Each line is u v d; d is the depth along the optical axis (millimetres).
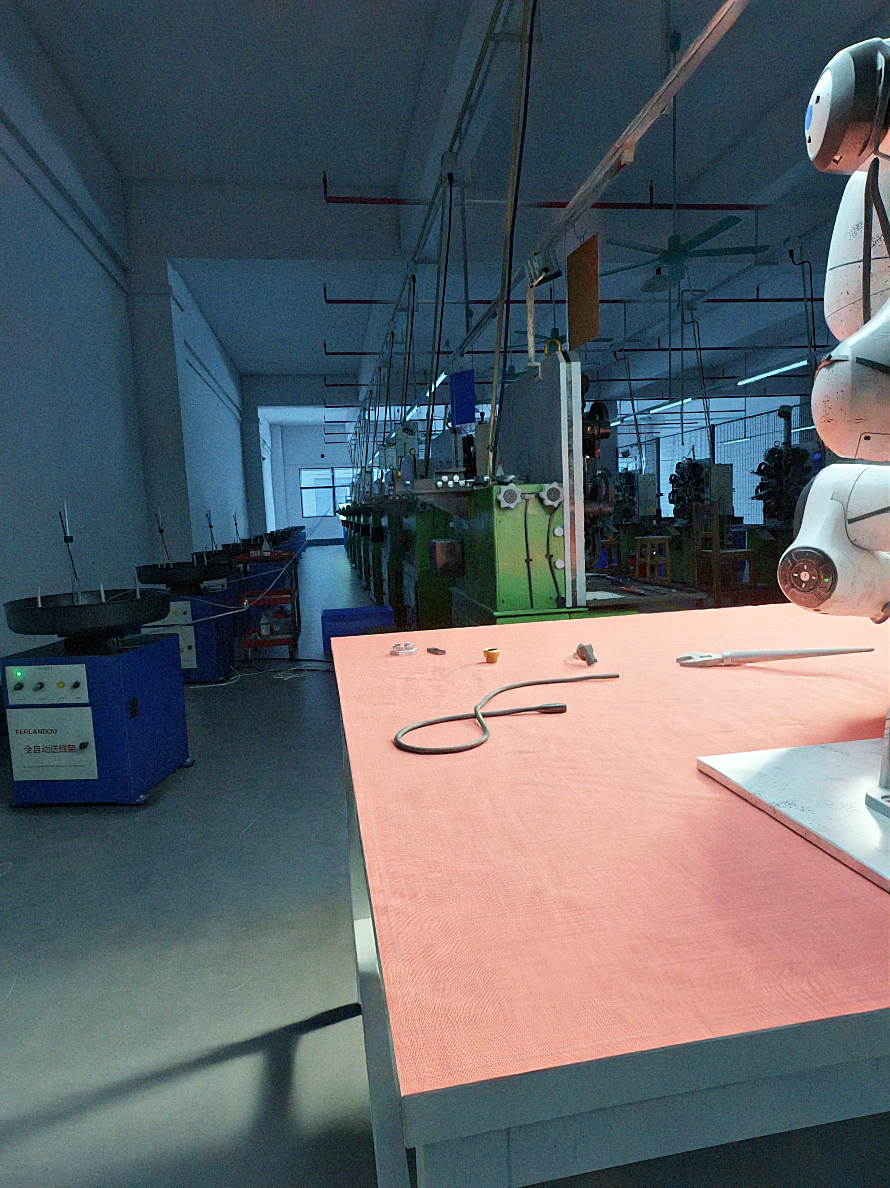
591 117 6546
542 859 558
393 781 732
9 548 4292
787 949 437
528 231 8029
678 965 426
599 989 408
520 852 570
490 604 2536
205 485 11527
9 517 4321
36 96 5120
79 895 2251
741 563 10997
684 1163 1260
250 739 3737
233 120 6335
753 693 1001
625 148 2493
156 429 7601
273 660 5785
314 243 7672
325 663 5571
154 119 6281
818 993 399
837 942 442
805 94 6141
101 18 5047
